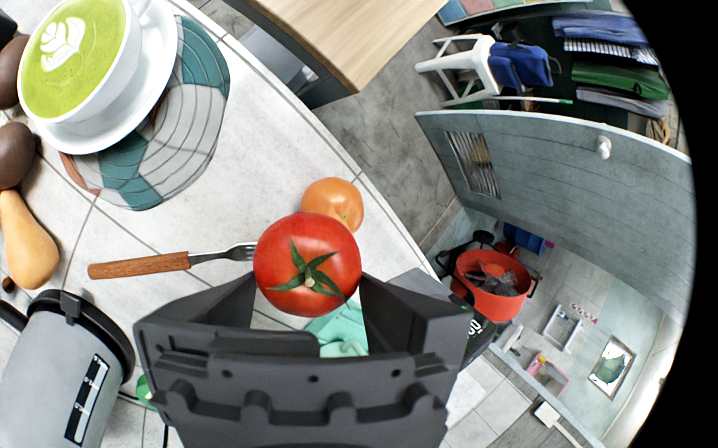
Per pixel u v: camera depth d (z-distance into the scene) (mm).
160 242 199
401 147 1158
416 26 176
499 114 623
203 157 183
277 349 52
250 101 180
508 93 1206
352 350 301
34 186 124
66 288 171
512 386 569
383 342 92
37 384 74
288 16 144
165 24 111
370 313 112
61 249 158
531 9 448
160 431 252
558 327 1136
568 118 351
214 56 152
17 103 73
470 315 62
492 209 1213
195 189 194
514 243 1990
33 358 88
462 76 1068
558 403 341
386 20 166
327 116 974
